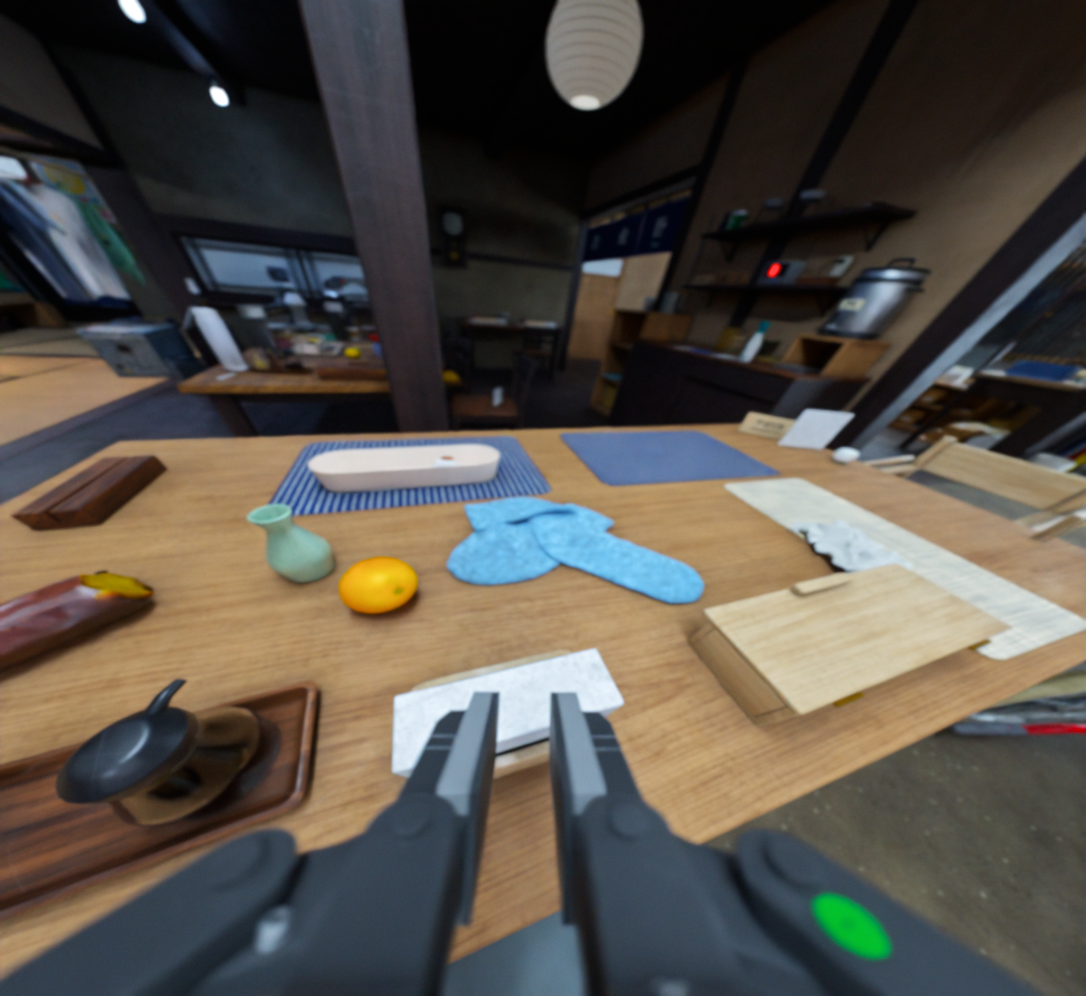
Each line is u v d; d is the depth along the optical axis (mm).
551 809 202
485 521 431
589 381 4199
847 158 1403
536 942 367
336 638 287
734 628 270
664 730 245
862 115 1340
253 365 1334
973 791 731
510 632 306
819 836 647
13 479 1440
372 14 427
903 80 1222
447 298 3704
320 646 280
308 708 224
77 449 1707
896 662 254
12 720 219
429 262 634
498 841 189
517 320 4071
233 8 1705
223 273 3116
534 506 445
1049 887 611
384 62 456
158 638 275
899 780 738
